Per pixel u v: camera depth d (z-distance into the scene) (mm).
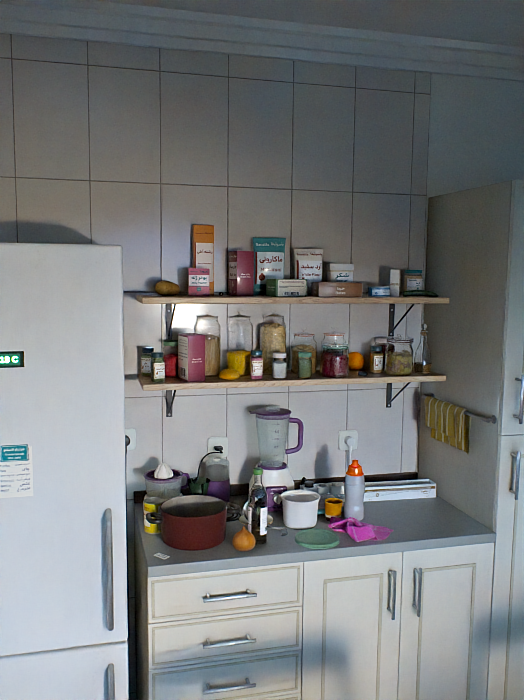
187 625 2111
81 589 1928
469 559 2347
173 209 2532
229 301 2372
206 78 2507
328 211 2685
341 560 2222
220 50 2488
